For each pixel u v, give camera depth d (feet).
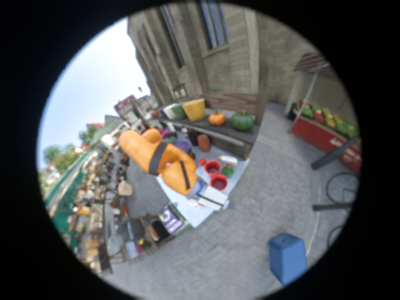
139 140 0.546
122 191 3.984
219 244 1.868
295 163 2.909
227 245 1.744
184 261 1.334
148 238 1.426
